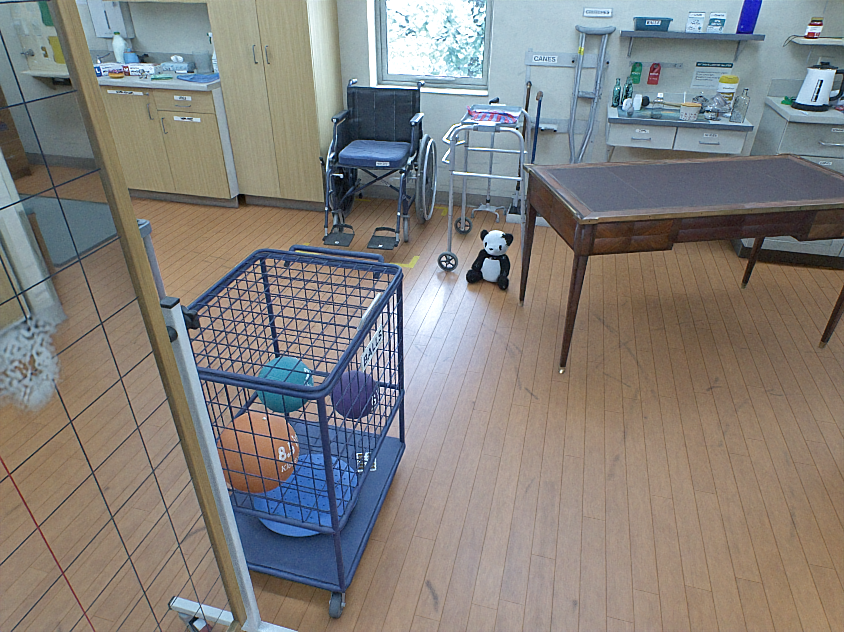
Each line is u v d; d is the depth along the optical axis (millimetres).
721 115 3397
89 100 726
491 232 3223
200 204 4397
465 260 3576
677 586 1700
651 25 3339
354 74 4095
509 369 2611
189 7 4158
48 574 783
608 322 2959
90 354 800
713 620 1612
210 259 3577
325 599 1661
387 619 1611
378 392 1765
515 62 3778
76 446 799
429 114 4102
